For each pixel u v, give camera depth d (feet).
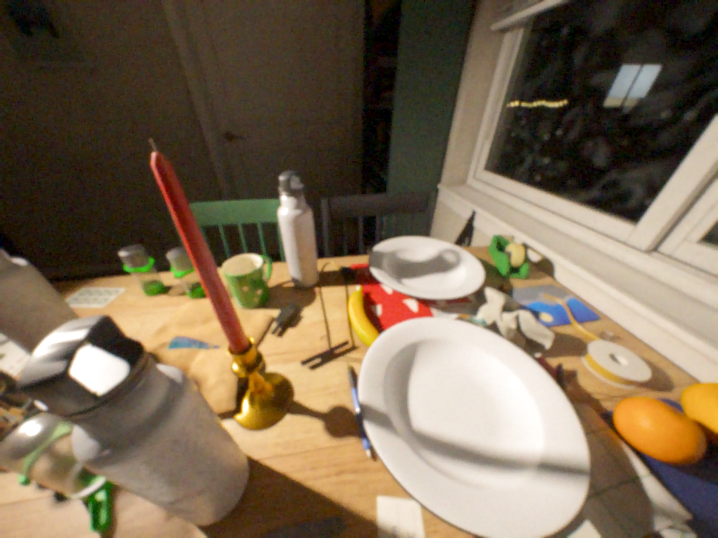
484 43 2.861
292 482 0.950
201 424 0.657
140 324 1.652
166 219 5.976
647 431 0.942
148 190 5.553
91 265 6.338
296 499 0.909
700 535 0.820
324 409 1.177
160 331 1.581
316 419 1.140
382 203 2.698
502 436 1.032
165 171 0.574
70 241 5.940
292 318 1.662
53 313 1.190
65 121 4.664
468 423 1.084
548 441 0.936
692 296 1.566
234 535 0.834
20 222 5.542
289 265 1.866
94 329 0.520
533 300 1.794
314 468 0.986
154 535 0.836
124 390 0.483
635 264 1.837
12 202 5.296
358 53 4.749
